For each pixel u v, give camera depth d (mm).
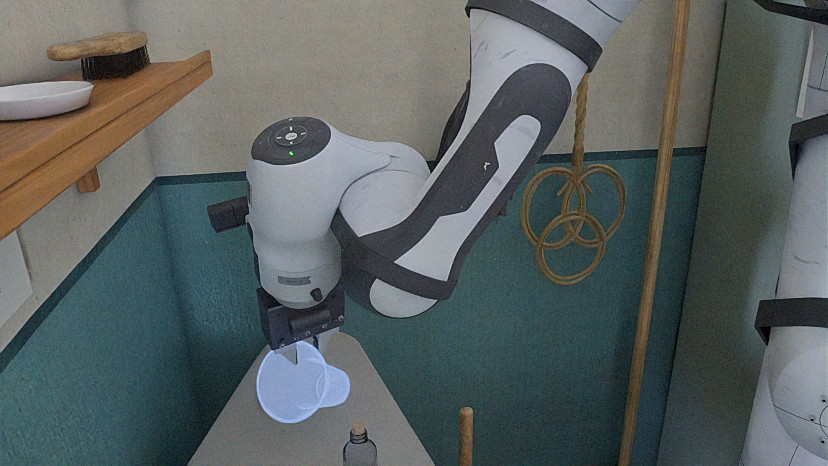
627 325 1243
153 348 945
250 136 1015
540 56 449
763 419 541
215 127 1002
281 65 980
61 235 659
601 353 1260
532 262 1164
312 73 991
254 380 964
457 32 995
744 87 991
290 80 990
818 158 428
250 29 955
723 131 1056
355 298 540
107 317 771
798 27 861
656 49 1045
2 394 522
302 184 537
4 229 273
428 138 1053
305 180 536
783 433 522
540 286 1185
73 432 652
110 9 848
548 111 459
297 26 962
